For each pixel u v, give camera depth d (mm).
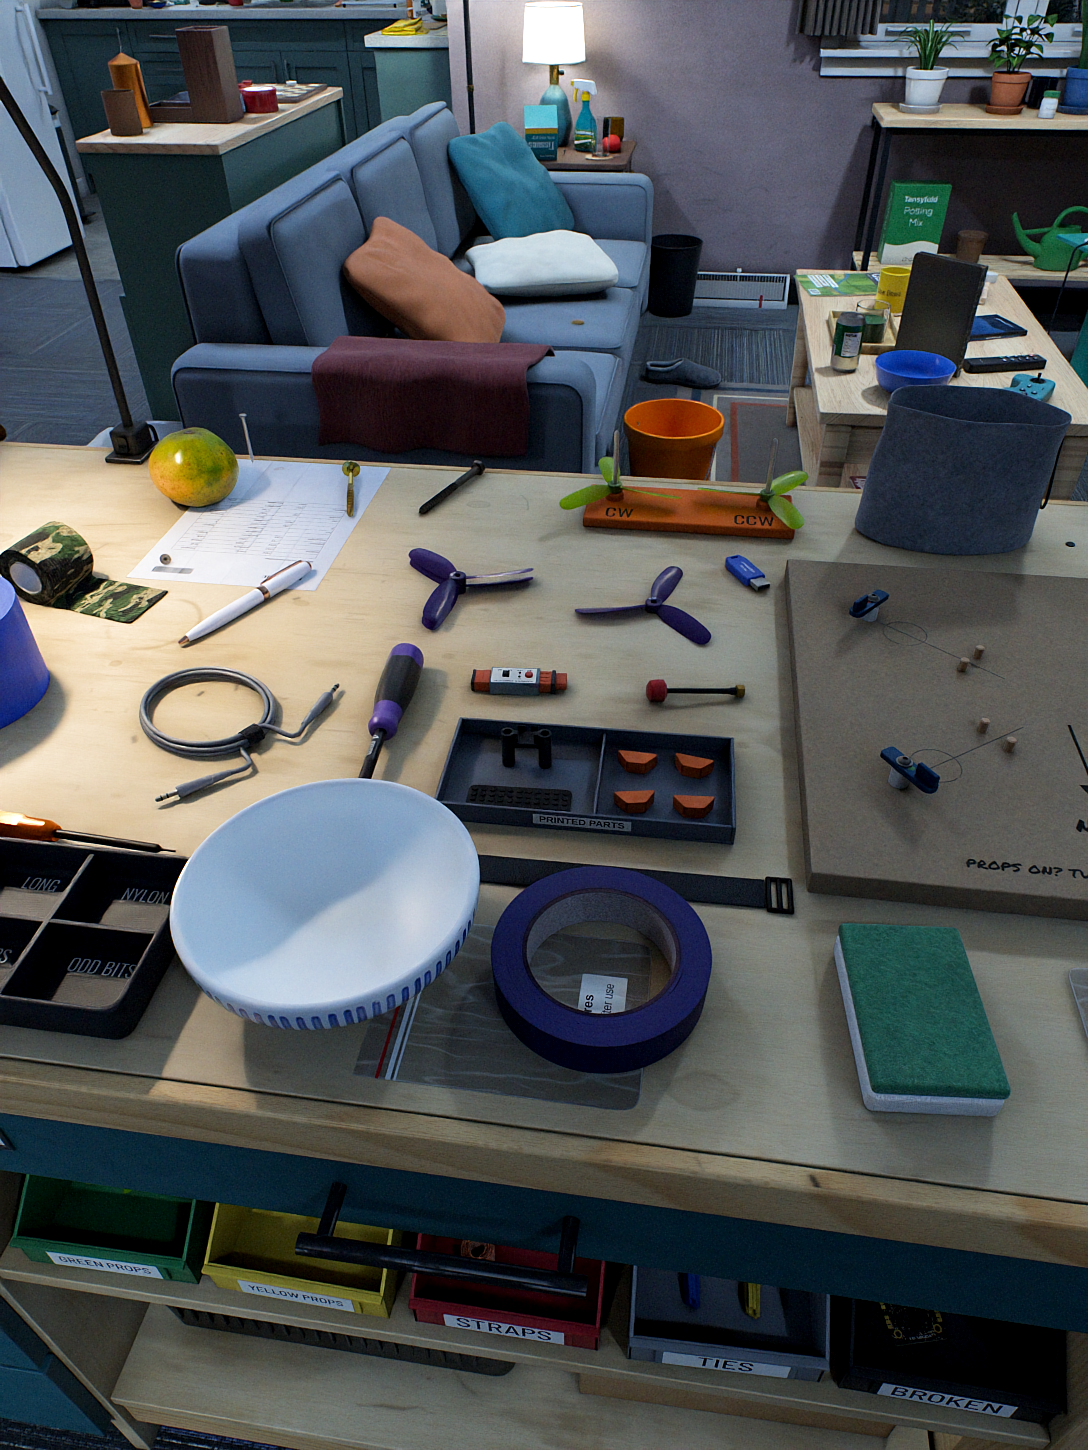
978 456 790
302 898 543
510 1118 458
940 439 793
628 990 511
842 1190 431
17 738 674
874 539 869
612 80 3761
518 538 882
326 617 786
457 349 2007
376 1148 465
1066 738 635
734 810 592
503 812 597
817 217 3955
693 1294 741
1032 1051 482
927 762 618
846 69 3621
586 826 596
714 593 808
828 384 2226
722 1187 440
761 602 797
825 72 3636
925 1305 525
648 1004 476
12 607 671
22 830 588
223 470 909
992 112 3391
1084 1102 461
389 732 656
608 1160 443
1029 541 869
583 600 801
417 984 458
